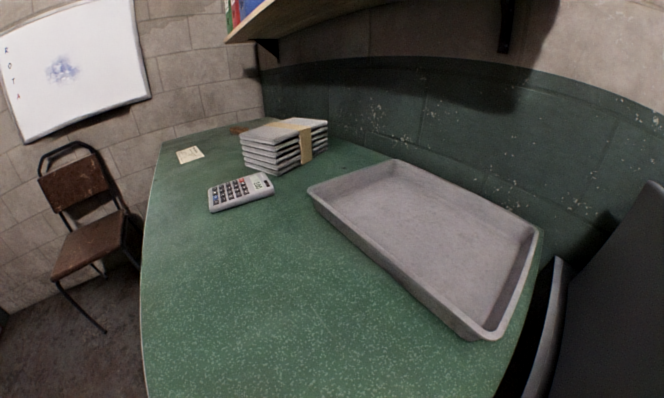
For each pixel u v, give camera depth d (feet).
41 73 1.394
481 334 0.466
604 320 0.322
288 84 3.101
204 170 1.877
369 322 0.683
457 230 1.058
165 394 0.432
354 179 1.398
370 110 2.006
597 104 0.532
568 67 0.594
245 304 0.752
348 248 1.005
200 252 0.984
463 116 1.282
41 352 1.560
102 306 2.737
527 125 0.932
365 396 0.474
